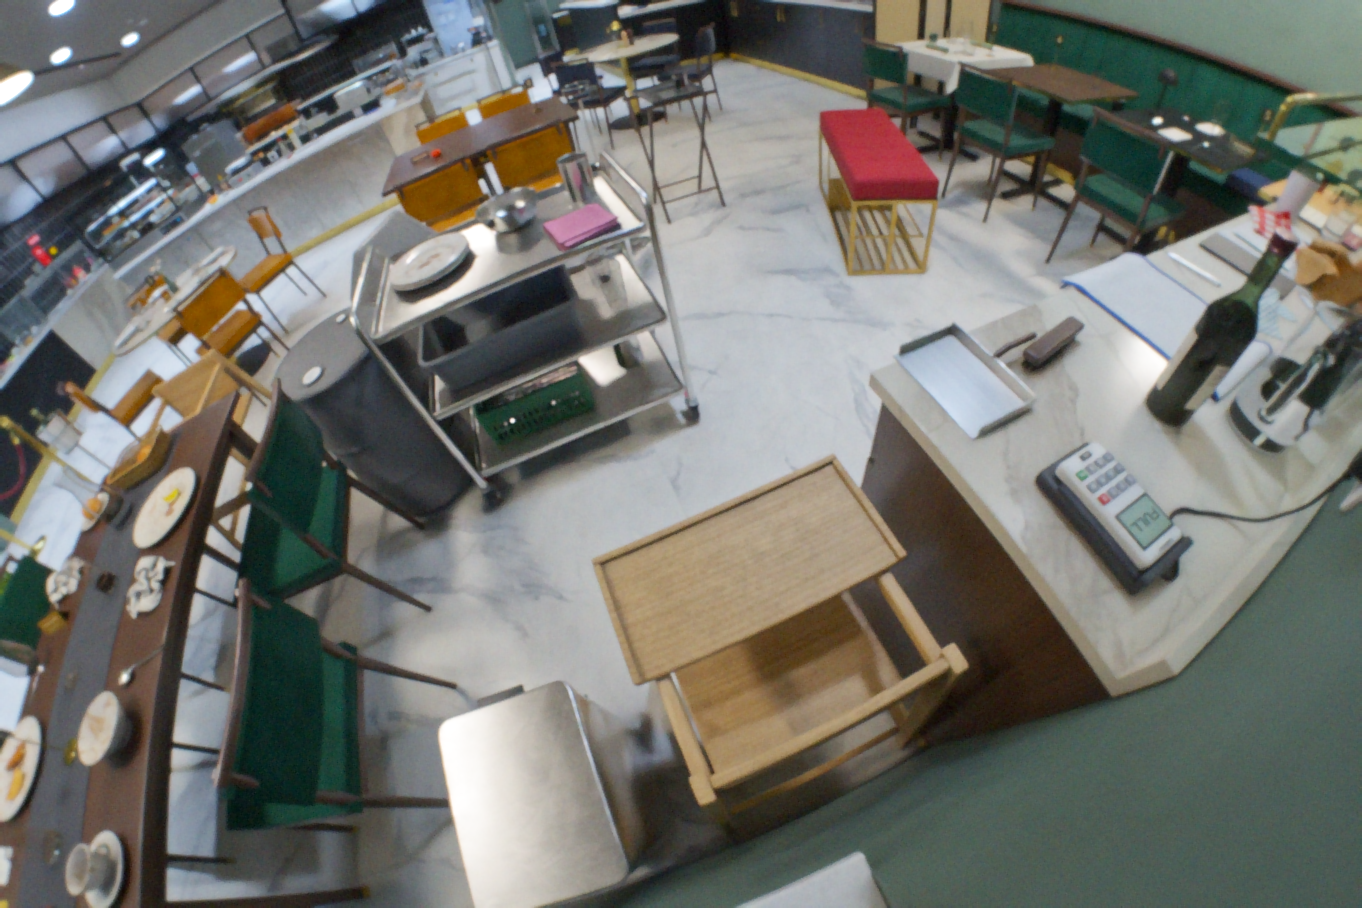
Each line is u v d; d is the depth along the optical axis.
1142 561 0.412
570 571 1.595
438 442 1.668
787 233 2.613
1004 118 1.968
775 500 0.770
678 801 1.133
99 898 0.439
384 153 3.860
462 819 0.689
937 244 2.373
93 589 0.921
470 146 2.436
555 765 0.734
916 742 1.117
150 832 0.550
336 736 0.894
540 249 1.278
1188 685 0.277
